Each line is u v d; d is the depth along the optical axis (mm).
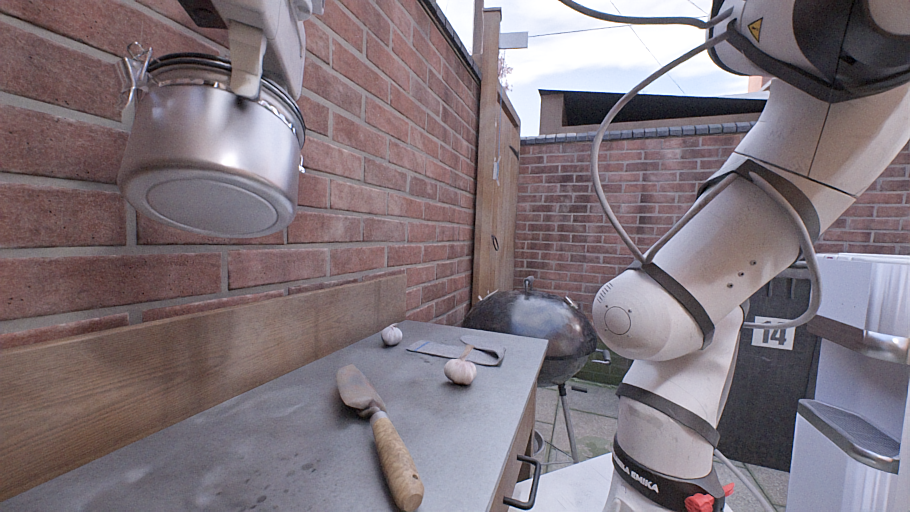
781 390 1572
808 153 297
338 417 470
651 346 351
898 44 215
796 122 301
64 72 352
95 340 364
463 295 1581
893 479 791
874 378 948
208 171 243
